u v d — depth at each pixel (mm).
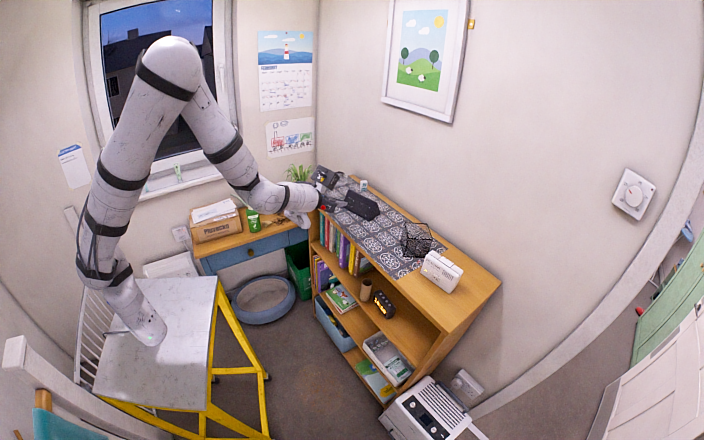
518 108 521
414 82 765
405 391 908
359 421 1078
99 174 256
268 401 1133
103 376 362
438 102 715
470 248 775
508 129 563
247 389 1174
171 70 232
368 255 764
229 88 1194
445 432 689
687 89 138
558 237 510
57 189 707
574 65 360
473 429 981
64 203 757
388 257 756
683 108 163
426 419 744
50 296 799
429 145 811
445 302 617
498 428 956
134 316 424
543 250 554
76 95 618
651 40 174
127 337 482
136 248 1124
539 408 997
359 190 1092
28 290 667
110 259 331
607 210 385
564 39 353
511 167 588
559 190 486
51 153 628
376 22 812
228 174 423
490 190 663
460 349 909
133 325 428
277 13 985
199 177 1196
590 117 372
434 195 854
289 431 999
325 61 1174
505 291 685
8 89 319
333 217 916
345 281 1059
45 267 747
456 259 758
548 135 475
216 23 955
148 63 213
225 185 1304
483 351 801
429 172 845
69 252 846
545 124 474
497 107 570
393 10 711
